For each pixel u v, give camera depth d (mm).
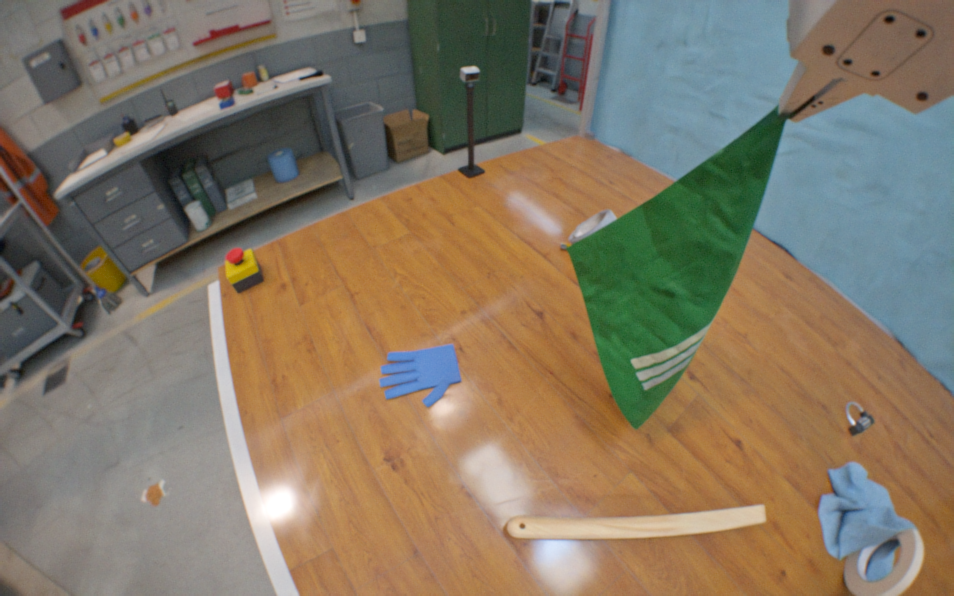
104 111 1305
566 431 463
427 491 406
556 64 4376
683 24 696
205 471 1058
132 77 1311
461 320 601
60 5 764
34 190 1146
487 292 646
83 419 1104
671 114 883
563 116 3582
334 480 410
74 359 1338
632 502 388
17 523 652
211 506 969
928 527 249
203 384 1326
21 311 1093
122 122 1426
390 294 643
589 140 1158
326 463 425
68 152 1255
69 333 1469
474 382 519
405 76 2539
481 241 749
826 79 118
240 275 621
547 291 648
